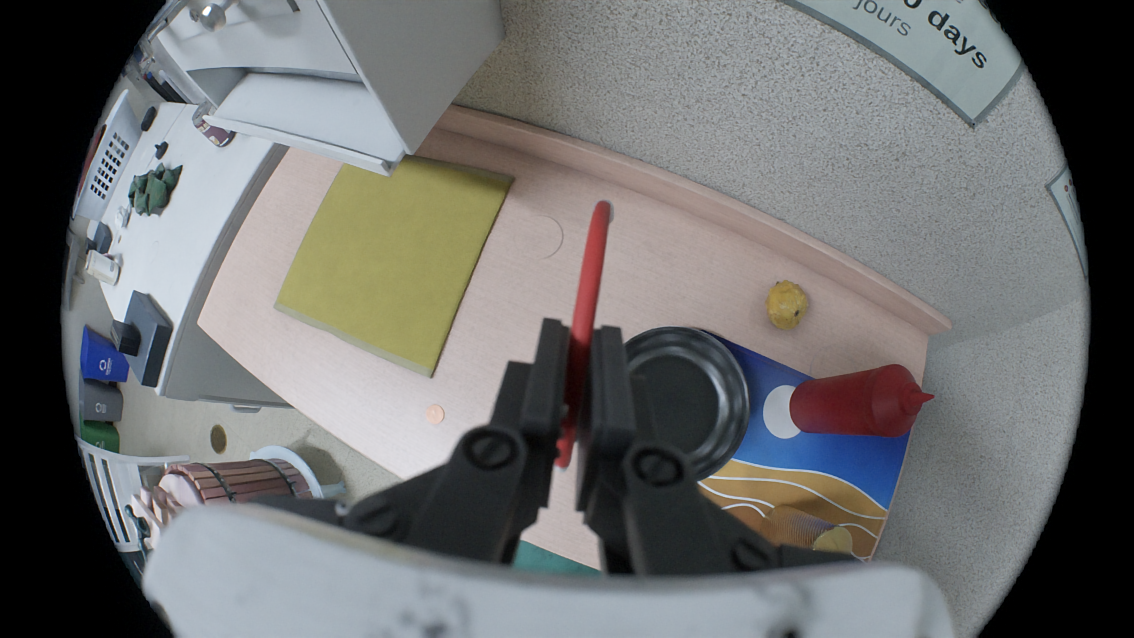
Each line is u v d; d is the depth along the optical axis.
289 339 0.529
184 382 0.554
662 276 0.551
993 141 0.198
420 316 0.532
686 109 0.406
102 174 0.577
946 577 0.310
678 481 0.061
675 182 0.521
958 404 0.466
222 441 1.317
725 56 0.314
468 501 0.051
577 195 0.582
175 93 0.730
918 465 0.513
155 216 0.582
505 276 0.551
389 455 0.490
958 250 0.350
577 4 0.320
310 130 0.356
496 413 0.076
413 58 0.278
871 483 0.468
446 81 0.339
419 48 0.277
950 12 0.128
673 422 0.495
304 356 0.523
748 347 0.525
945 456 0.452
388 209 0.575
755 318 0.536
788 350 0.524
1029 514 0.189
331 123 0.357
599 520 0.068
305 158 0.614
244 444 1.322
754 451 0.487
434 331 0.527
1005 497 0.270
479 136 0.600
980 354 0.444
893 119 0.270
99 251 0.521
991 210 0.264
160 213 0.583
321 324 0.530
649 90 0.402
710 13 0.275
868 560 0.438
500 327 0.534
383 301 0.538
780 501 0.469
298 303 0.538
